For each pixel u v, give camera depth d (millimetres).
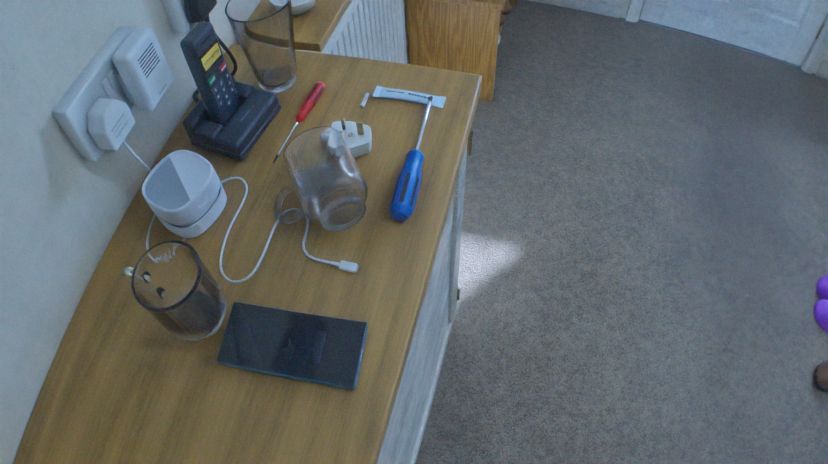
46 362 562
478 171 1826
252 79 807
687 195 1749
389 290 613
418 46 1870
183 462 510
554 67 2091
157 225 670
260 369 556
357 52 1279
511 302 1573
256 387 556
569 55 2130
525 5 2318
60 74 513
